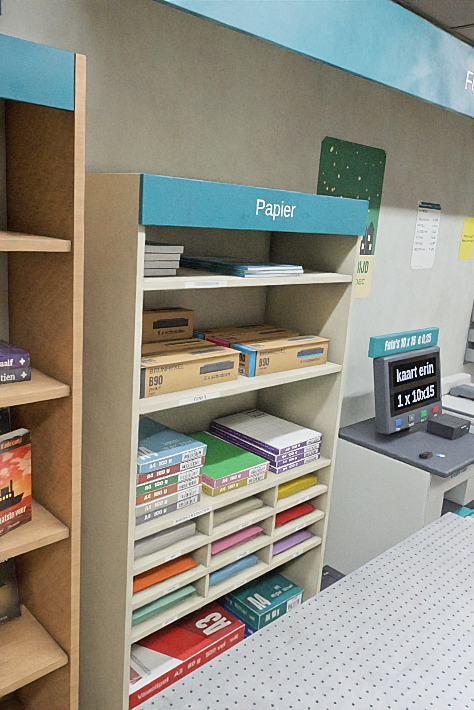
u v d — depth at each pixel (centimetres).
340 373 185.1
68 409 125.4
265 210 144.1
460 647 134.6
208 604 189.7
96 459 144.1
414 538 180.5
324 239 183.8
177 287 132.3
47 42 135.9
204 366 150.1
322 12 139.2
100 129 149.5
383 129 232.5
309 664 126.1
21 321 137.3
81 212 115.9
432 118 255.3
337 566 248.2
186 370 146.0
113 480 139.4
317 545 199.8
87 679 160.9
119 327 130.4
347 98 213.4
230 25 121.6
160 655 166.5
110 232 128.8
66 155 114.6
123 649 144.8
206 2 116.4
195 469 152.3
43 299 128.1
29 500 131.7
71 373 122.8
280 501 180.9
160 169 164.6
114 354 133.1
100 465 143.0
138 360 128.6
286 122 194.7
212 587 167.8
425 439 239.1
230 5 120.5
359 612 144.2
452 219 286.9
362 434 239.5
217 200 132.8
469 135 280.9
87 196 133.9
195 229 176.2
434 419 247.5
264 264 161.0
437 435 244.7
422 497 215.7
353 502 238.5
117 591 143.8
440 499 224.2
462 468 217.1
